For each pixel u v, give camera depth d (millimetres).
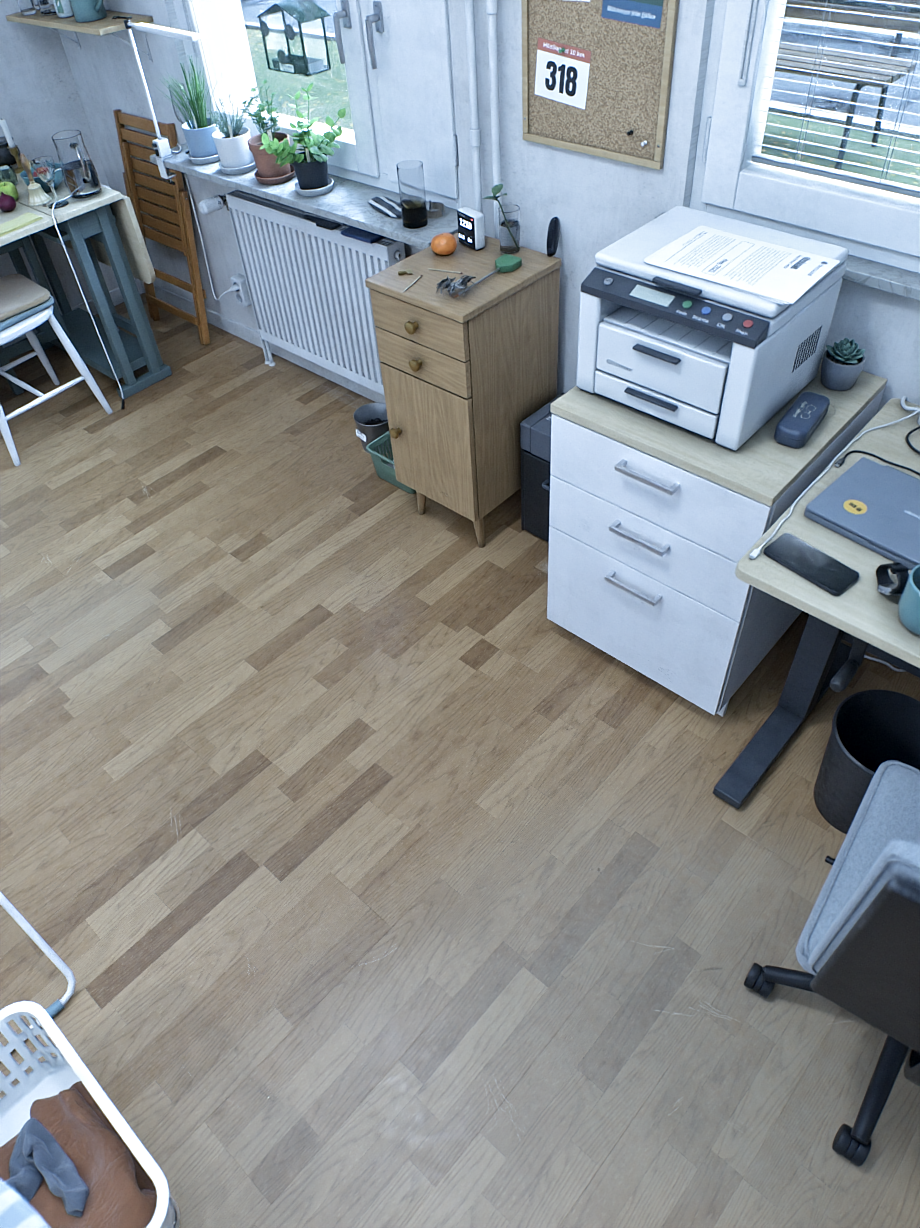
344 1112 1532
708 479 1611
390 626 2380
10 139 3063
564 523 1991
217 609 2470
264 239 2916
